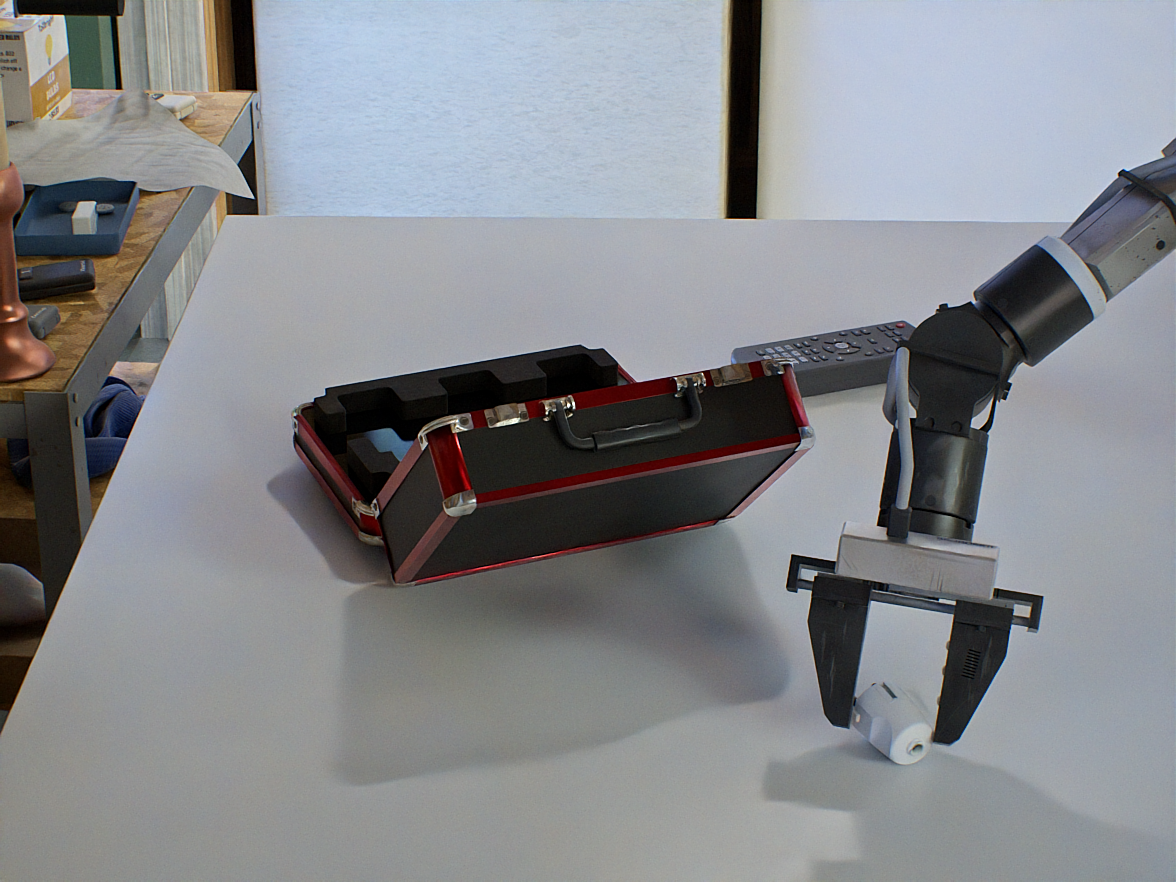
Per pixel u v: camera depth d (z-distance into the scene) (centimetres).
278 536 182.3
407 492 168.3
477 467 161.1
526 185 431.2
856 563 150.4
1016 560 178.8
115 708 161.6
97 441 278.3
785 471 174.4
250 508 186.2
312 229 236.2
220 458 193.5
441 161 430.7
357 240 233.7
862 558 150.2
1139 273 158.2
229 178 271.0
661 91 422.6
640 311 218.7
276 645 168.6
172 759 156.3
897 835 148.9
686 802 152.0
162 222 256.0
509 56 422.2
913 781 154.0
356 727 159.6
